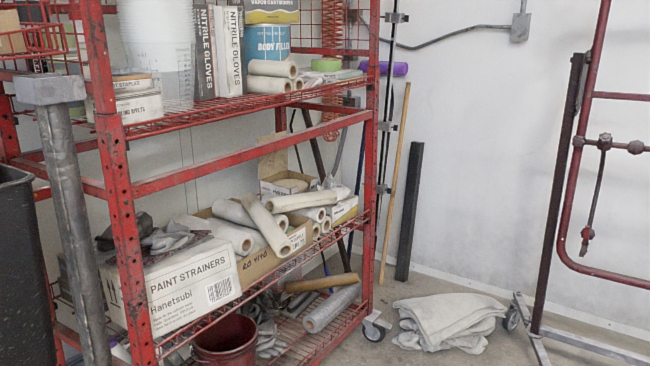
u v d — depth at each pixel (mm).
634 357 1653
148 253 1171
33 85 828
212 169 1127
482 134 2209
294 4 1564
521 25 1952
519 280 2299
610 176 1966
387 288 2443
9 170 927
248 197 1521
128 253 972
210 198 1907
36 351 952
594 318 2148
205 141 1832
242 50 1365
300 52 1839
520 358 1947
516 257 2277
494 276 2365
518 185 2181
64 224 933
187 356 1657
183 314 1143
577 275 2144
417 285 2470
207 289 1187
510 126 2131
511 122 2124
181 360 1632
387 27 2327
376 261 2711
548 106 2023
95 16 836
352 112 1779
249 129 2022
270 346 1690
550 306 2244
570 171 1552
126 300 1015
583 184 2030
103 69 864
